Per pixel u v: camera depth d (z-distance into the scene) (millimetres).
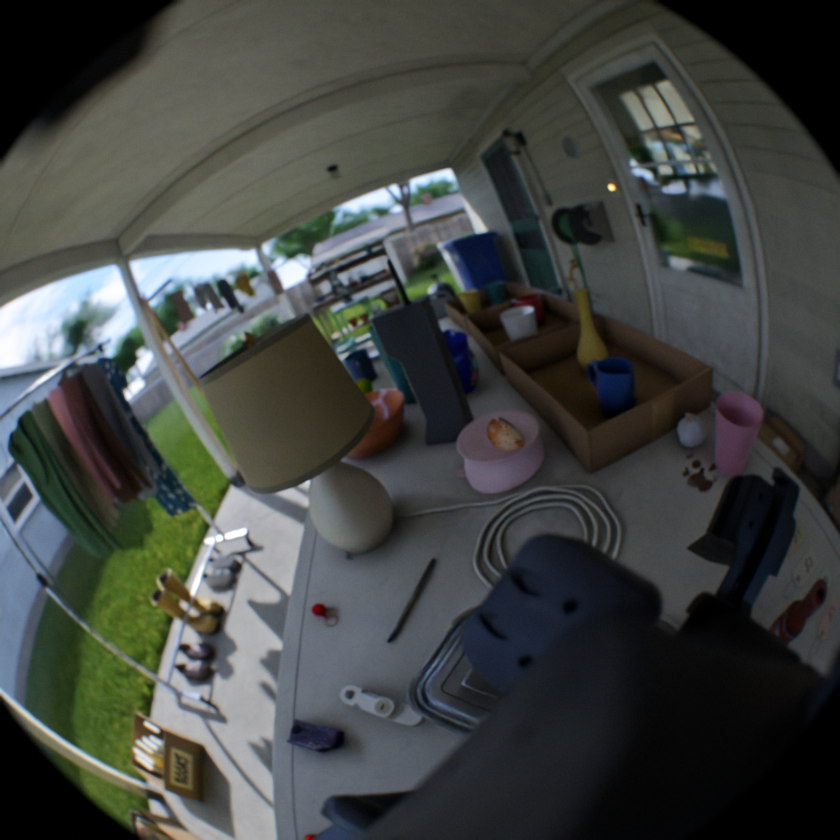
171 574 1256
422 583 379
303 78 864
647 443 408
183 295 2269
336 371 356
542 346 687
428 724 221
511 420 503
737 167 376
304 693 281
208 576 1593
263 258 4565
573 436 438
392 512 470
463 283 4675
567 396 583
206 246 2807
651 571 264
